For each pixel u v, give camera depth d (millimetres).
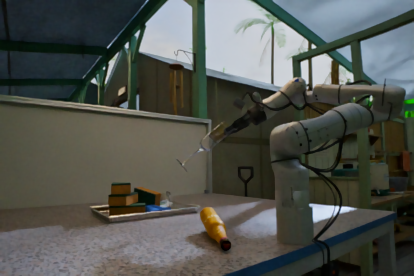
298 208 714
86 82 5614
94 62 5000
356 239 894
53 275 508
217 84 2565
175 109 2082
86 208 1391
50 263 574
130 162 1755
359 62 2274
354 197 2303
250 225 949
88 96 7042
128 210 1141
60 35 3605
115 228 927
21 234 824
